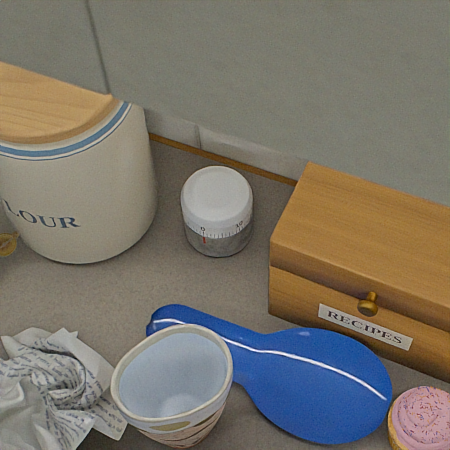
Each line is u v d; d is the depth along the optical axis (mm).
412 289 601
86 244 703
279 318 726
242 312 728
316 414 689
